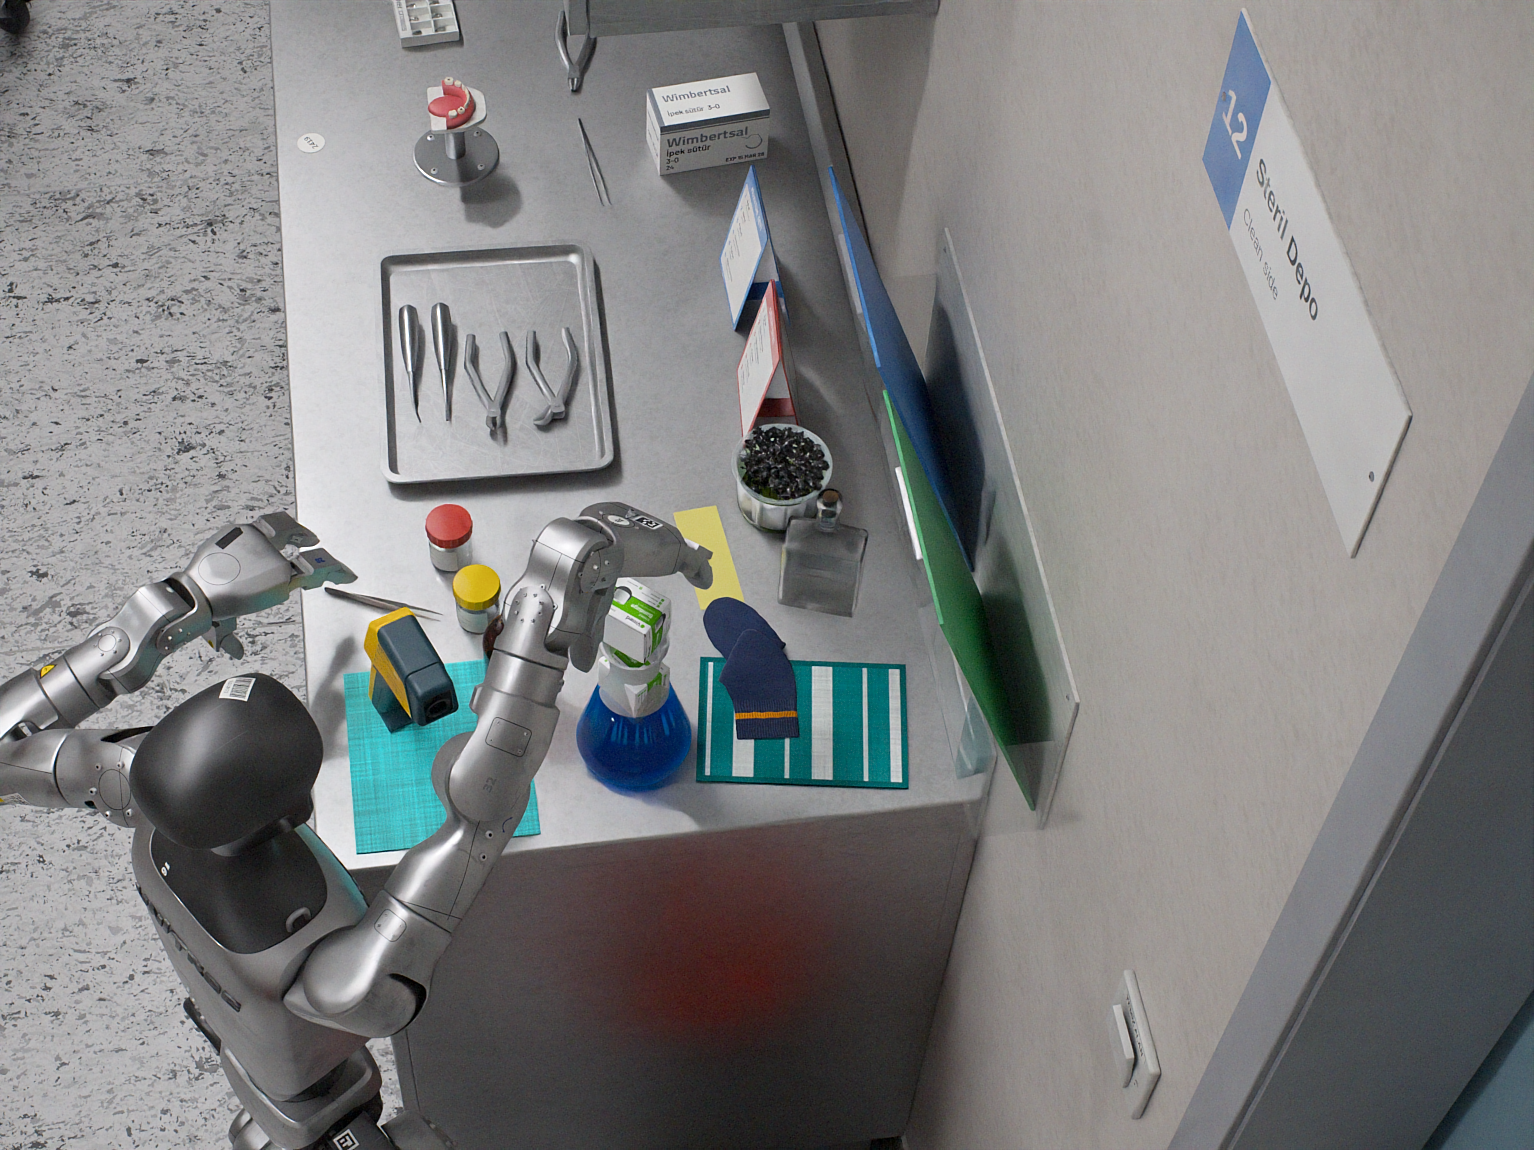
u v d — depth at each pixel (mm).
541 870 2218
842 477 2442
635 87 2764
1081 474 1808
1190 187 1487
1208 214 1458
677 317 2560
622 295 2576
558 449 2448
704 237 2630
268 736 1757
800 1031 2590
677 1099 2688
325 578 2199
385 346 2510
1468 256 1100
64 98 3999
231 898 1862
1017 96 1880
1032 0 1806
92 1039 3016
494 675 1874
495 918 2279
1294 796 1409
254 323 3722
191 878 1874
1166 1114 1743
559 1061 2560
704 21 2083
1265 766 1455
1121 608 1736
